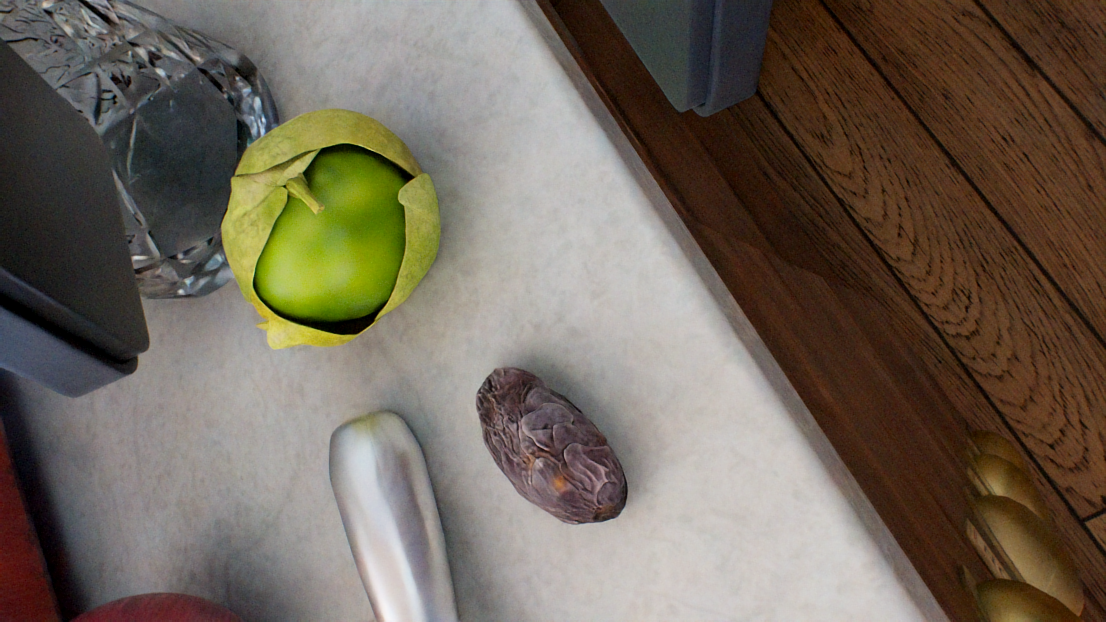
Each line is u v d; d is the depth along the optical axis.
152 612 0.215
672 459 0.188
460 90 0.223
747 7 0.063
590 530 0.198
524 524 0.207
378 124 0.206
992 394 0.938
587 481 0.178
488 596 0.211
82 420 0.304
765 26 0.067
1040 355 0.916
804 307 0.400
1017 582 0.291
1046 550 0.425
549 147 0.208
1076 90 0.911
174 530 0.275
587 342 0.200
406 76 0.233
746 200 0.980
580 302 0.202
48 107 0.074
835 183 1.035
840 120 1.036
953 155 0.969
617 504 0.183
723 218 0.737
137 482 0.286
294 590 0.246
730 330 0.185
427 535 0.201
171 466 0.277
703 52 0.068
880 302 1.002
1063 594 0.420
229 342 0.265
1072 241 0.906
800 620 0.172
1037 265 0.922
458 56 0.224
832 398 0.308
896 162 1.000
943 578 0.268
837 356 0.389
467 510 0.216
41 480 0.316
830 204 1.037
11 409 0.328
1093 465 0.887
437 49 0.228
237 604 0.258
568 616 0.200
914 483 0.340
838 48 1.041
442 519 0.220
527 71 0.213
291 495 0.248
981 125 0.956
